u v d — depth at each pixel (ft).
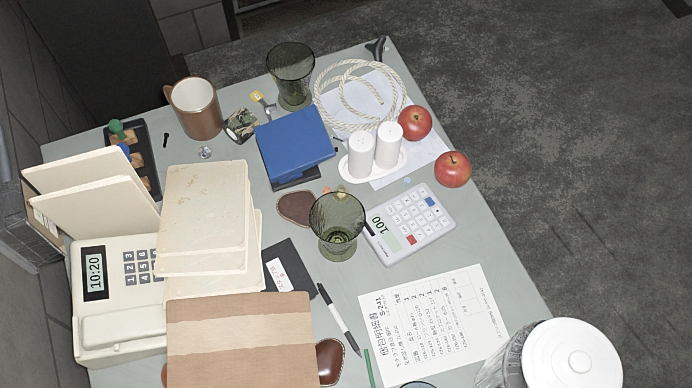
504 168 6.304
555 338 2.273
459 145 6.434
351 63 3.923
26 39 4.556
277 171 3.359
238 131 3.487
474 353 3.050
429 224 3.333
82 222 2.986
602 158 6.368
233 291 2.931
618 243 5.914
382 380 2.988
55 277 3.258
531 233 5.958
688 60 6.997
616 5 7.396
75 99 5.580
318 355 2.985
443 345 3.068
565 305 5.617
